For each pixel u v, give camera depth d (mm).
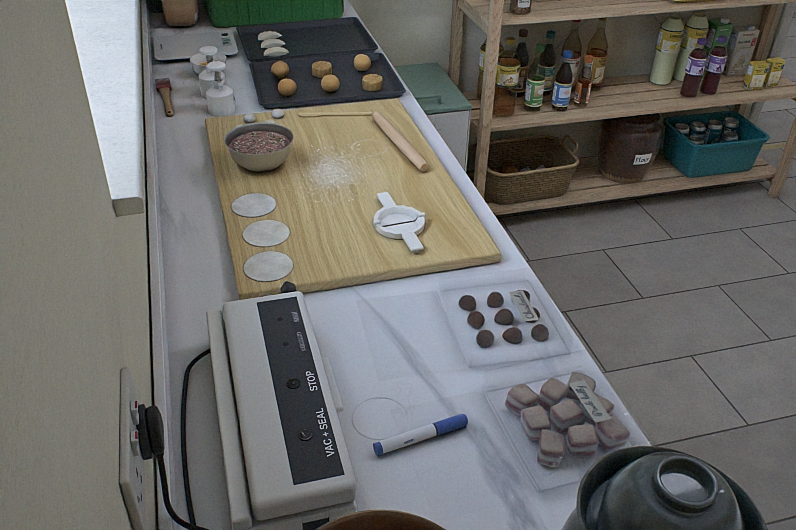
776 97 2995
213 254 1381
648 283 2779
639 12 2618
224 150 1643
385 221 1432
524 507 966
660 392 2347
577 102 2861
